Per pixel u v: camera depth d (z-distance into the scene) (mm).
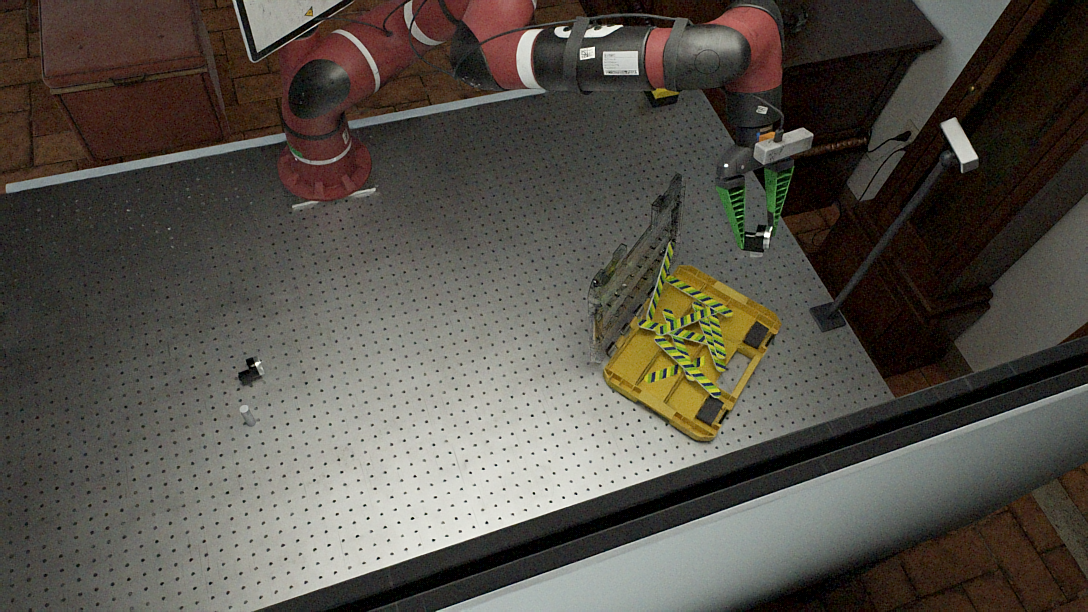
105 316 1610
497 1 1263
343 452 1508
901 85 2501
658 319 1723
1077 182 1912
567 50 1151
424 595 553
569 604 685
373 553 1416
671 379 1648
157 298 1642
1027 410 674
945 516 1226
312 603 543
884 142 2498
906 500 893
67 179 1780
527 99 2037
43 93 2883
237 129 2878
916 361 2546
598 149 1969
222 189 1801
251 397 1548
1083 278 2060
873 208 2440
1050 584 2277
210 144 2831
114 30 2500
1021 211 1948
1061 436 891
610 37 1122
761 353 1698
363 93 1565
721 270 1811
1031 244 2163
